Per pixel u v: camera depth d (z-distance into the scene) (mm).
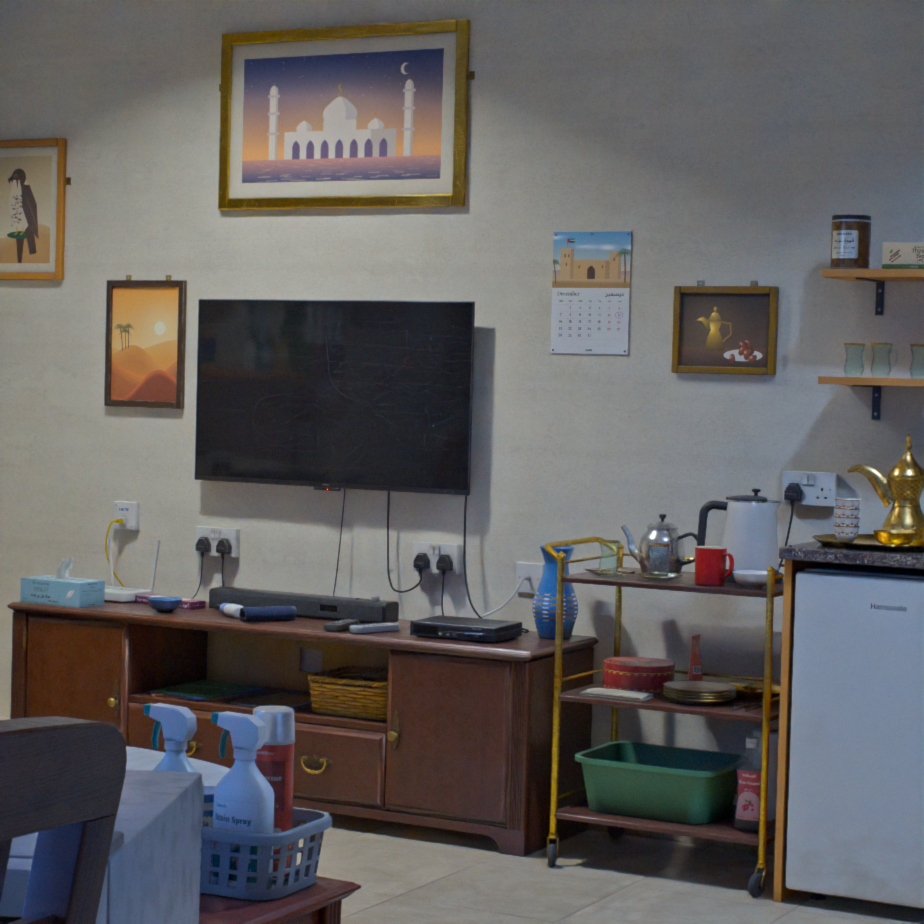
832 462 5663
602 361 5977
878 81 5582
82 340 6853
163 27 6675
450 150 6182
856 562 5078
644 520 5926
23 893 1763
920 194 5535
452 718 5731
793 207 5700
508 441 6124
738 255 5778
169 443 6697
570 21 6003
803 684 5163
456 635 5802
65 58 6862
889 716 5063
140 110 6724
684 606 5874
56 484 6916
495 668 5665
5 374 7008
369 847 5705
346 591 6396
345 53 6345
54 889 1375
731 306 5777
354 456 6300
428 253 6237
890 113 5568
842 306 5641
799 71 5684
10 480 7007
